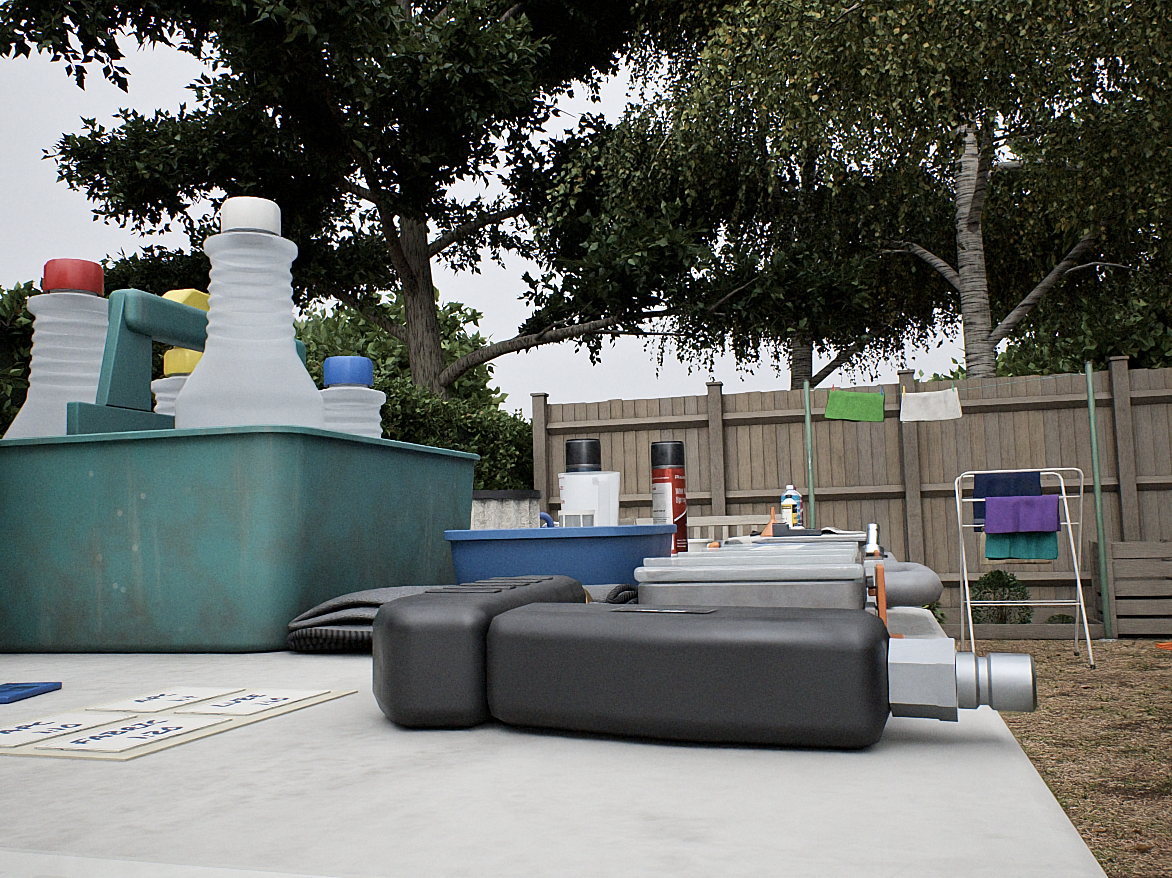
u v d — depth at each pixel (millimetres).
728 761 269
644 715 288
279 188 12054
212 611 550
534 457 8430
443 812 228
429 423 6772
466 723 319
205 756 294
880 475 7836
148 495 561
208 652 556
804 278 9985
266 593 547
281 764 281
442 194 10845
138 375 634
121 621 564
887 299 12681
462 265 12927
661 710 285
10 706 396
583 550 606
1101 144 8164
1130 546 6832
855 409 7178
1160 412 7387
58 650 576
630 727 291
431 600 335
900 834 203
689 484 8202
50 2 7853
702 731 283
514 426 8224
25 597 580
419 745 300
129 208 12285
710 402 8099
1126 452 7327
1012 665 274
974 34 6930
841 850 194
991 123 7725
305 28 7645
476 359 11552
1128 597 6829
